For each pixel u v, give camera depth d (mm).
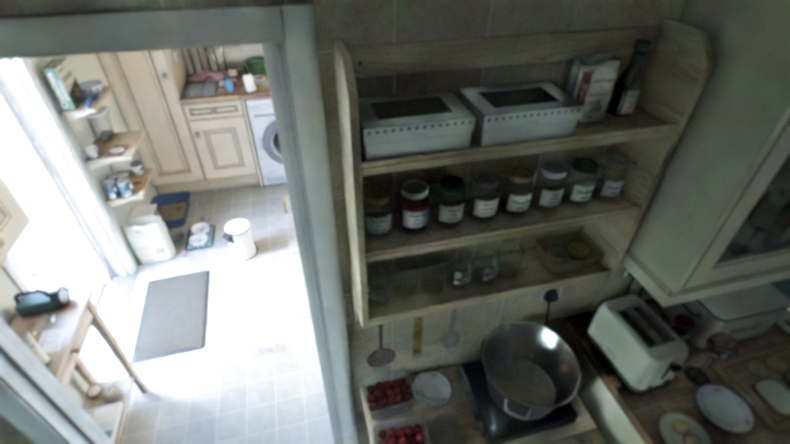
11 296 1809
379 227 993
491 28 893
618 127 980
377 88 909
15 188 2451
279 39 791
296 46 804
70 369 1699
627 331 1393
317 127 910
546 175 1060
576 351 1627
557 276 1266
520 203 1065
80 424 1421
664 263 1140
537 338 1570
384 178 1056
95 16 694
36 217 2587
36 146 2355
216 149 3623
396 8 820
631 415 1376
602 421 1533
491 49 902
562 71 1002
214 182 3869
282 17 770
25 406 1208
